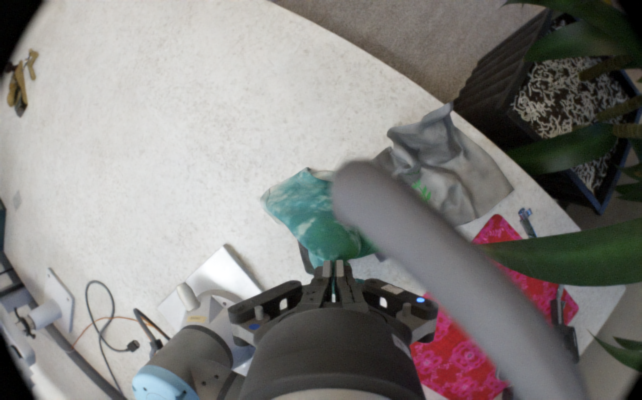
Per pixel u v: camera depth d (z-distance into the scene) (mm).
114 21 412
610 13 235
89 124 445
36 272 520
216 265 441
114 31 415
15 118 465
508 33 1082
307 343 102
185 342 325
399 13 1120
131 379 527
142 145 440
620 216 734
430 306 169
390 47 1149
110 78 428
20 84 432
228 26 402
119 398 576
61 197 474
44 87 444
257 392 86
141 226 461
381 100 402
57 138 457
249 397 87
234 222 444
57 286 498
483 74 884
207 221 448
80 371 556
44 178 474
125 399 593
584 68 563
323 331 108
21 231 509
